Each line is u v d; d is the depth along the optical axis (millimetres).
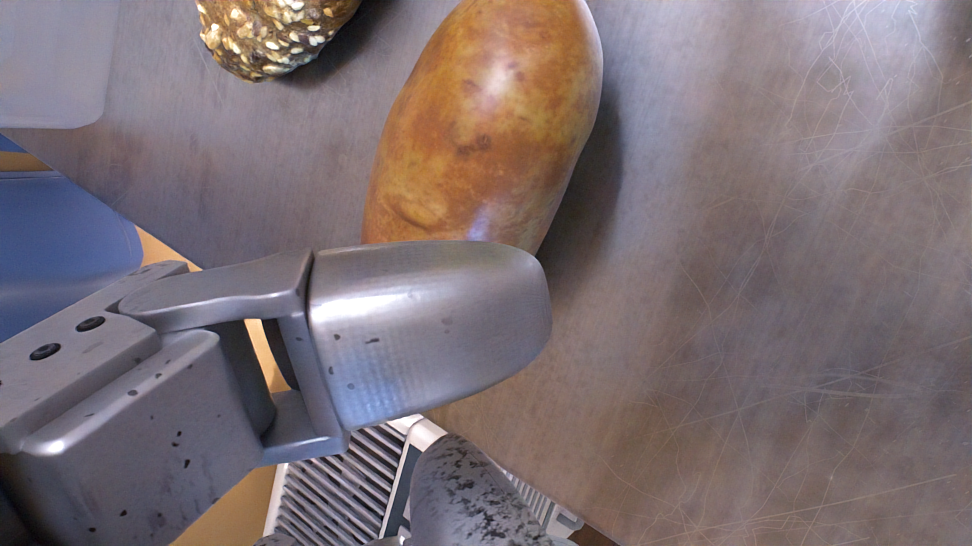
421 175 154
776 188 166
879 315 157
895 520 160
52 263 528
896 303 155
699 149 175
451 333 91
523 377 213
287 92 255
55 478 70
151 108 304
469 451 101
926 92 147
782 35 161
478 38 149
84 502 71
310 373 91
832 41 156
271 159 264
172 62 291
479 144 147
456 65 150
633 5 180
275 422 101
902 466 158
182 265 102
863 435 162
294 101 253
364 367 90
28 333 89
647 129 182
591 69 154
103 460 72
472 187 151
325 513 818
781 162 165
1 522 82
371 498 784
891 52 149
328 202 250
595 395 200
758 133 167
